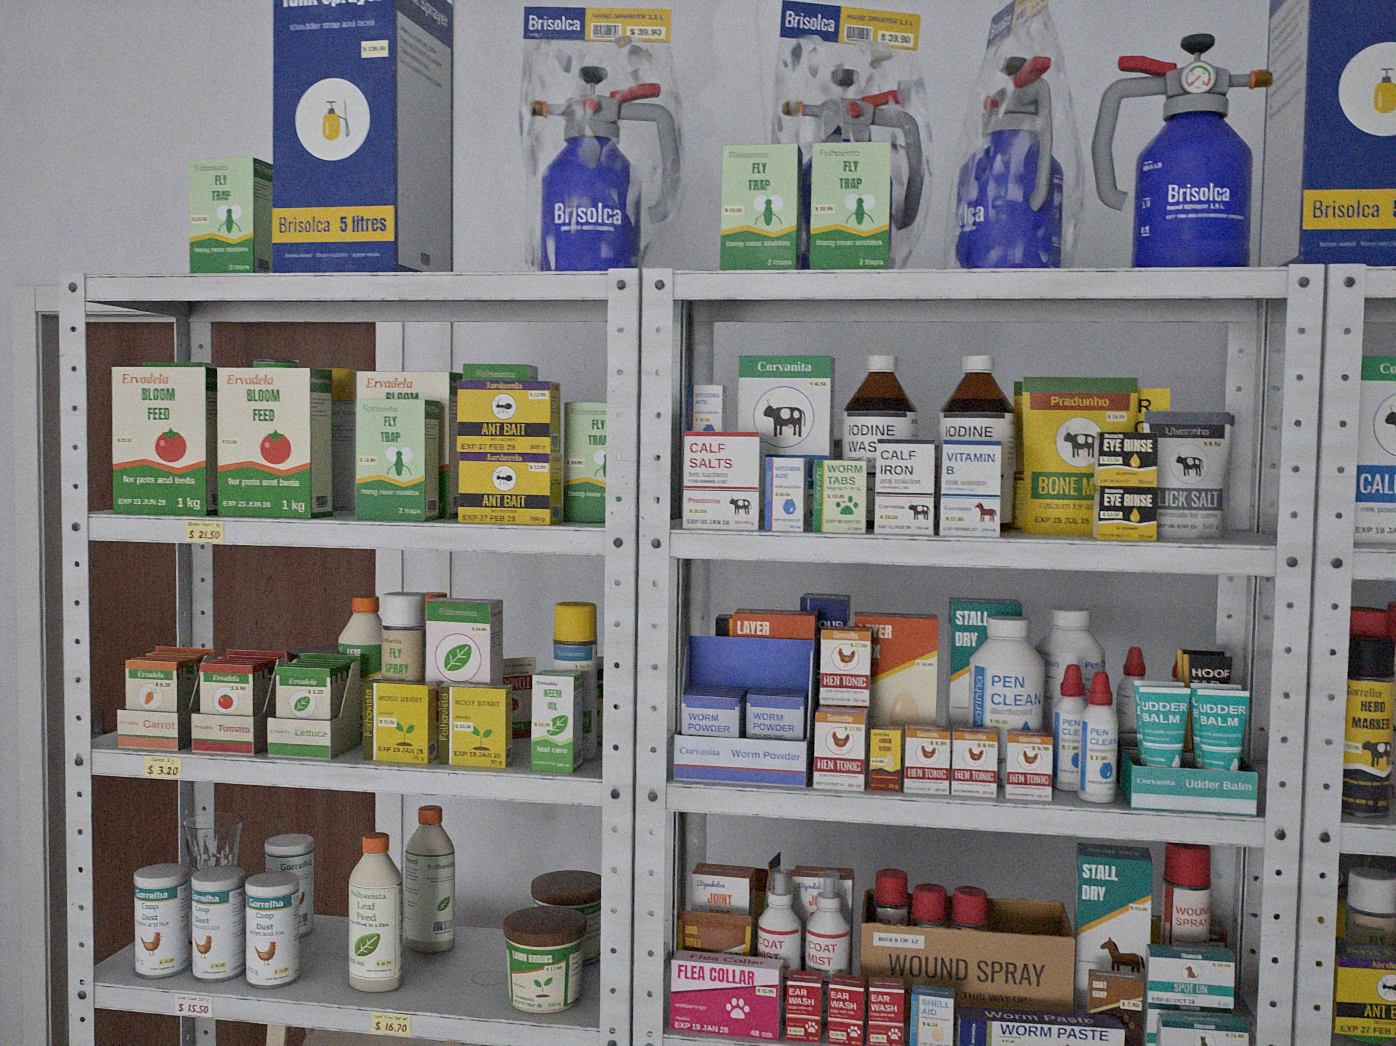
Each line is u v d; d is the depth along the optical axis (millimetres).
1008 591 2973
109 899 3514
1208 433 1595
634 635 1609
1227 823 1506
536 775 1641
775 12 2986
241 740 1718
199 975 1768
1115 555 1510
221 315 1988
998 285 1515
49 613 3394
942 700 3011
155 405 1719
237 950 1781
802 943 1729
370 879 1732
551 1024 1656
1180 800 1519
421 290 1630
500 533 1630
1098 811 1531
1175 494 1582
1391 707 1503
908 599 3011
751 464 1600
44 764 3399
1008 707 1607
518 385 1639
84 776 1741
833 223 1576
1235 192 1509
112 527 1717
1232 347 1757
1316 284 1455
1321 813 1486
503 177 3112
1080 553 1516
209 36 3214
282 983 1754
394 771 1672
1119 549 1509
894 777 1588
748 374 1700
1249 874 1792
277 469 1700
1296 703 1484
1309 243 1483
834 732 1590
